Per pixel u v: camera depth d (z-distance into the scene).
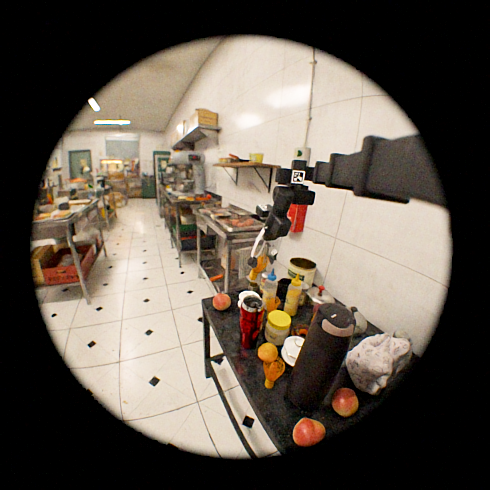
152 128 7.257
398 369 0.472
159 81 3.110
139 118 5.696
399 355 0.463
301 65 0.995
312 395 0.439
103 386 0.968
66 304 1.584
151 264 2.519
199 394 1.037
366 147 0.144
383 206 0.748
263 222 1.558
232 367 0.627
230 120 1.950
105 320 1.495
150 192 7.953
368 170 0.149
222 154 2.241
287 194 0.460
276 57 1.169
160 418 0.871
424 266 0.622
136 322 1.528
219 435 0.828
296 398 0.471
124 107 4.477
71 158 6.528
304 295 0.944
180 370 1.174
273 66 1.219
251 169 1.685
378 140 0.139
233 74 1.767
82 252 1.962
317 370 0.410
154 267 2.449
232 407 0.981
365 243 0.843
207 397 1.025
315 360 0.409
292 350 0.611
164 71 2.719
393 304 0.743
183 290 2.029
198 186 2.606
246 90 1.592
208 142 2.656
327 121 0.930
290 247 1.329
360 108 0.755
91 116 4.821
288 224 0.495
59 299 1.626
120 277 2.147
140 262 2.545
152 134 7.618
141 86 3.258
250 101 1.559
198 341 1.419
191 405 0.969
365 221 0.832
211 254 2.977
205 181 2.964
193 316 1.672
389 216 0.731
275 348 0.659
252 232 1.319
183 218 3.215
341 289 0.988
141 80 2.974
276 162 1.361
